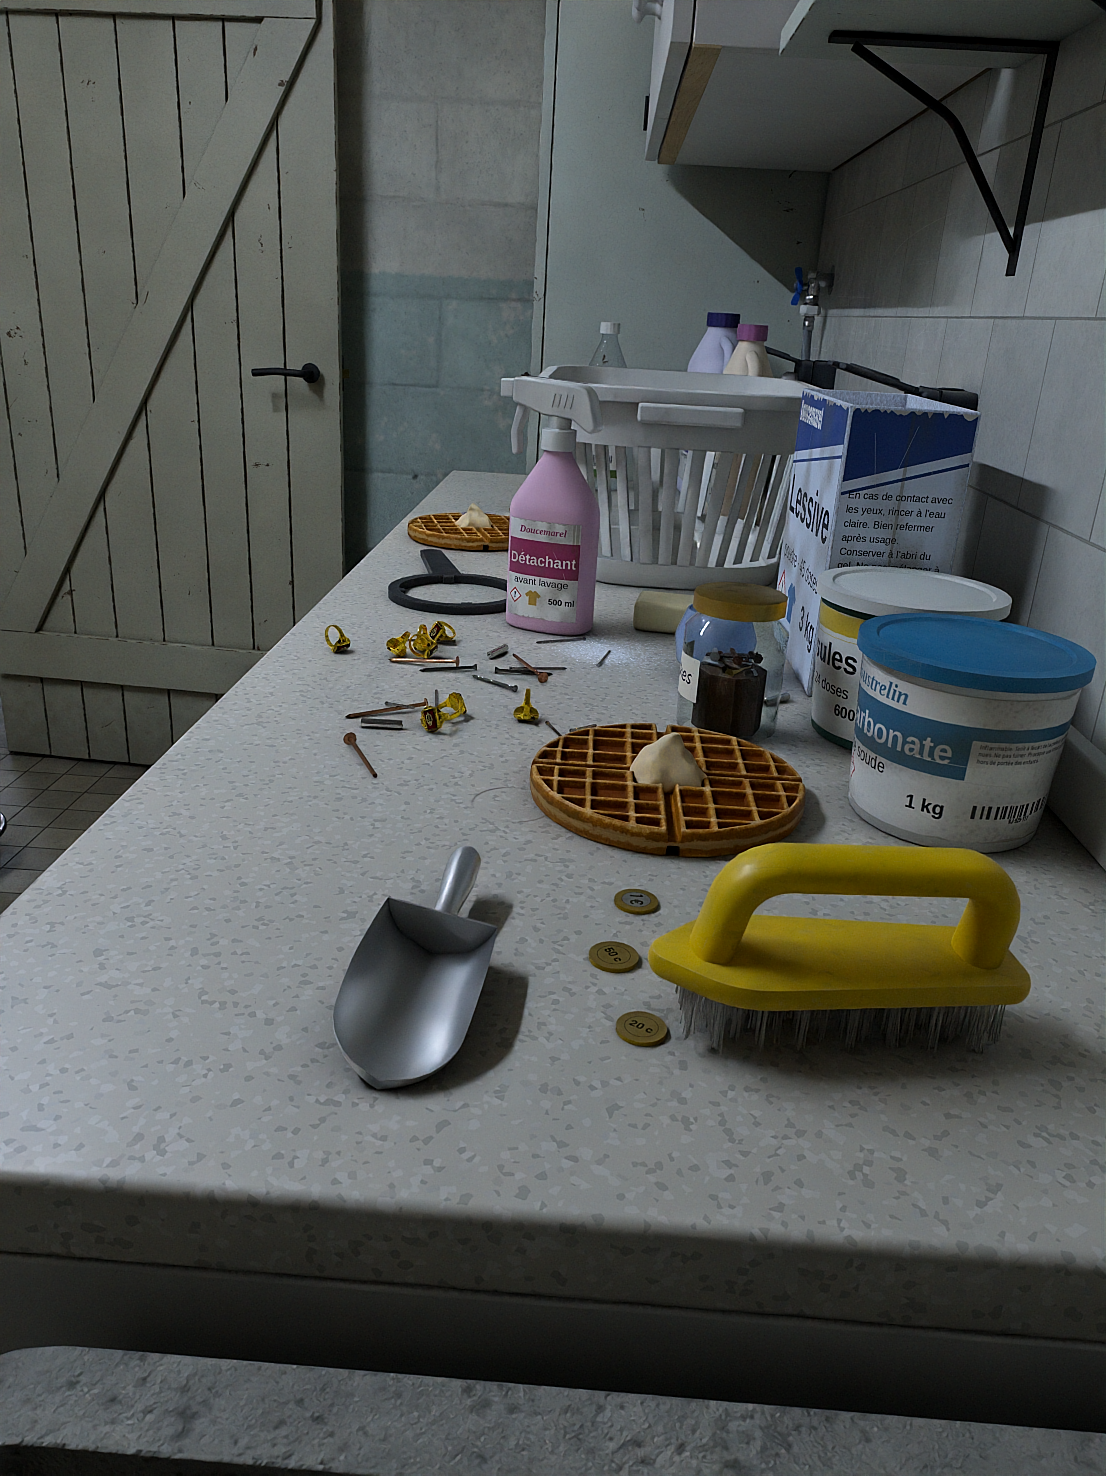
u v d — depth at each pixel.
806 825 0.676
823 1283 0.376
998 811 0.639
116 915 0.536
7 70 2.313
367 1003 0.462
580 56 1.810
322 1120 0.411
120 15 2.249
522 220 2.439
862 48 0.911
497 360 2.547
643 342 1.967
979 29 0.875
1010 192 0.985
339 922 0.541
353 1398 0.350
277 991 0.485
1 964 0.493
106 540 2.667
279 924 0.537
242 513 2.601
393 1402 0.349
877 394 1.009
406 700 0.849
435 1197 0.378
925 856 0.452
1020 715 0.613
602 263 1.923
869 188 1.545
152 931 0.525
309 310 2.415
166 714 2.819
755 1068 0.453
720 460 1.167
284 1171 0.386
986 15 0.835
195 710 2.805
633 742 0.748
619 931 0.548
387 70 2.343
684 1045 0.465
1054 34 0.876
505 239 2.455
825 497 0.890
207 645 2.736
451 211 2.439
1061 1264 0.368
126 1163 0.385
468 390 2.575
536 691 0.886
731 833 0.627
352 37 2.324
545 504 1.002
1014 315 0.955
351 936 0.530
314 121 2.277
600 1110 0.424
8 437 2.603
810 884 0.441
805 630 0.934
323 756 0.736
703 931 0.455
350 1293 0.389
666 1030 0.470
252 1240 0.382
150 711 2.822
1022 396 0.924
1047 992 0.518
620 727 0.777
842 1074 0.452
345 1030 0.442
